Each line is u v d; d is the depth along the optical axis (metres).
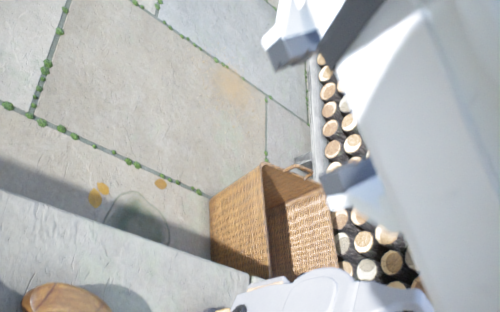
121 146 1.360
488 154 0.111
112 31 1.499
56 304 0.467
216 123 1.717
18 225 0.513
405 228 0.140
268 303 0.532
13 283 0.488
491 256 0.116
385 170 0.139
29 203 0.530
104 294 0.557
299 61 0.192
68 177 1.198
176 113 1.580
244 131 1.825
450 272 0.130
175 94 1.611
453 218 0.123
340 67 0.141
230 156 1.707
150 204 1.359
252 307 0.547
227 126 1.758
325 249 1.526
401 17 0.116
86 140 1.281
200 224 1.475
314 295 0.489
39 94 1.226
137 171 1.368
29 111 1.188
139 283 0.597
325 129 2.038
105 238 0.585
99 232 0.582
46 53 1.285
